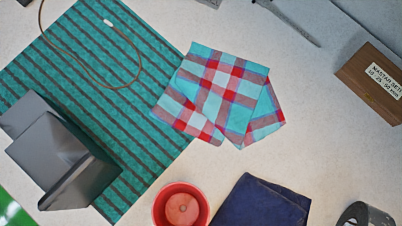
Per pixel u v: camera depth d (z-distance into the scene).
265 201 0.730
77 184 0.569
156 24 0.846
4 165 0.771
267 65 0.830
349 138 0.798
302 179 0.777
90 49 0.825
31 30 0.836
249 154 0.786
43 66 0.814
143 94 0.805
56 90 0.803
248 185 0.734
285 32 0.848
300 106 0.811
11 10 0.846
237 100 0.800
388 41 0.844
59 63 0.816
